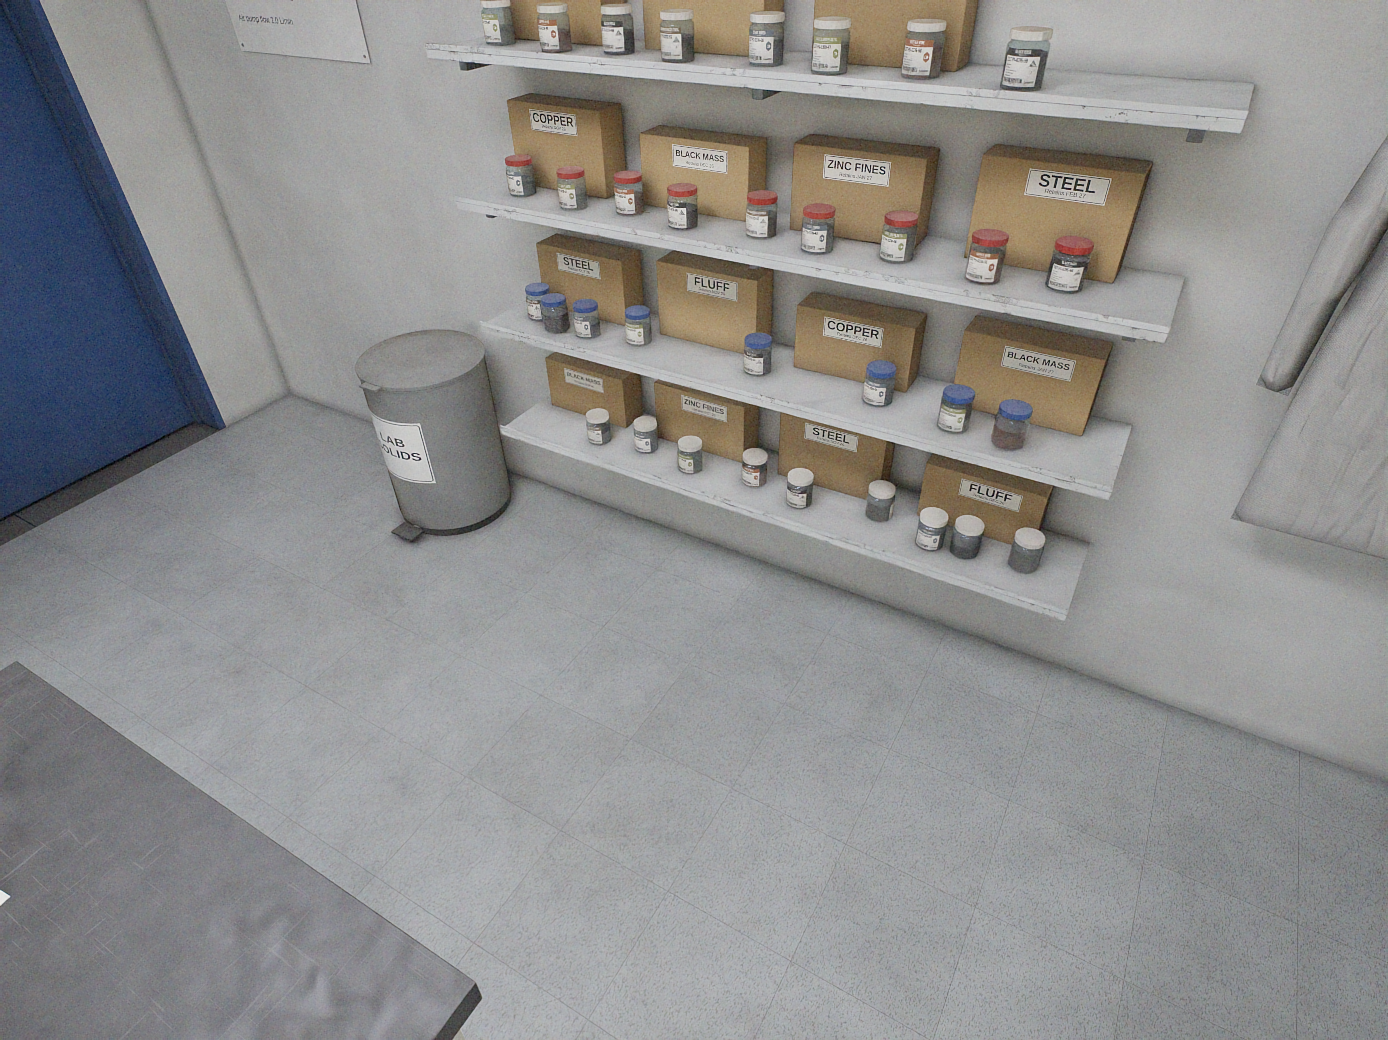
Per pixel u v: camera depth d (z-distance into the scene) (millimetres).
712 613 2550
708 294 2139
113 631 2546
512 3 1971
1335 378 1503
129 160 2883
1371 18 1326
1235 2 1398
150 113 2896
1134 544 2032
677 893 1852
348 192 2786
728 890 1855
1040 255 1675
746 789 2058
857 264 1744
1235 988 1671
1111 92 1407
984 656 2387
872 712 2237
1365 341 1448
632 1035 1627
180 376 3389
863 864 1896
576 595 2628
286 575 2735
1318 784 2034
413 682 2357
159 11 2772
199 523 2969
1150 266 1681
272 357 3585
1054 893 1833
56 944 902
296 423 3506
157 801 1040
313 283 3170
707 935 1777
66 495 3127
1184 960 1715
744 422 2318
